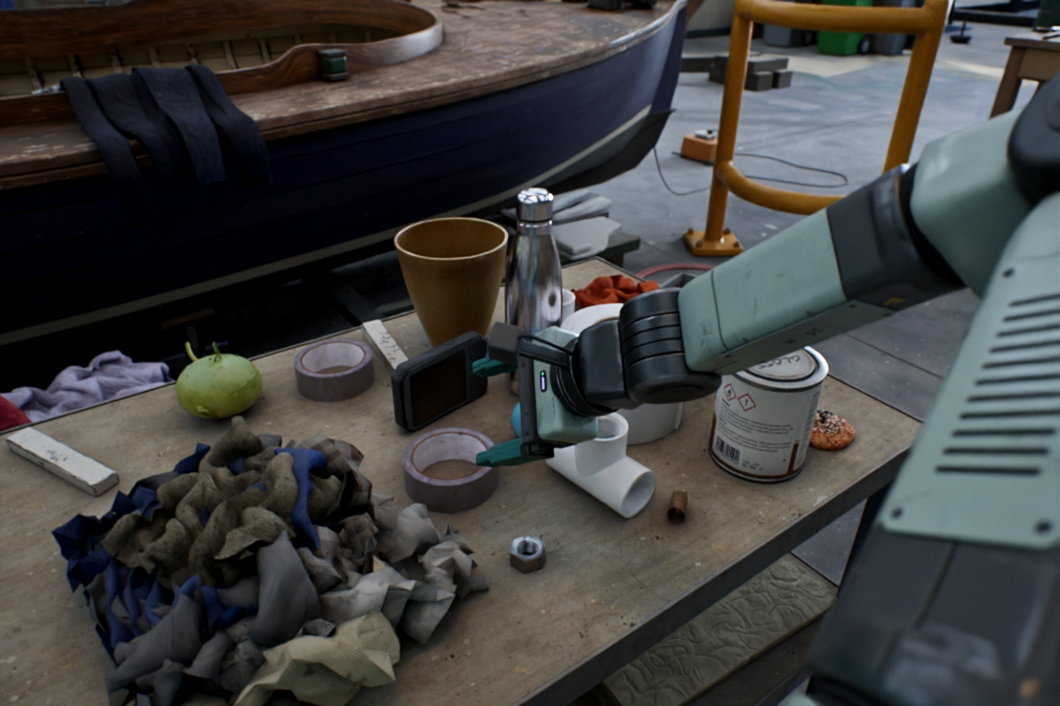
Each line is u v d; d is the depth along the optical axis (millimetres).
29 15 2650
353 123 1622
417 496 749
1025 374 225
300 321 2693
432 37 2025
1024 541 187
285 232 1712
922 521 216
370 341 1034
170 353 2146
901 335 2650
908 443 854
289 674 492
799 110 5908
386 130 1712
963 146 354
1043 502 191
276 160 1561
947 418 237
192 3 2864
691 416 897
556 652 604
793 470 791
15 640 608
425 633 595
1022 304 246
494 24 2396
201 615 547
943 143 370
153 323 2304
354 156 1688
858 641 200
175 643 521
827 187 4155
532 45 2149
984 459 215
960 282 377
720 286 481
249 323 2470
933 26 2420
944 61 8252
